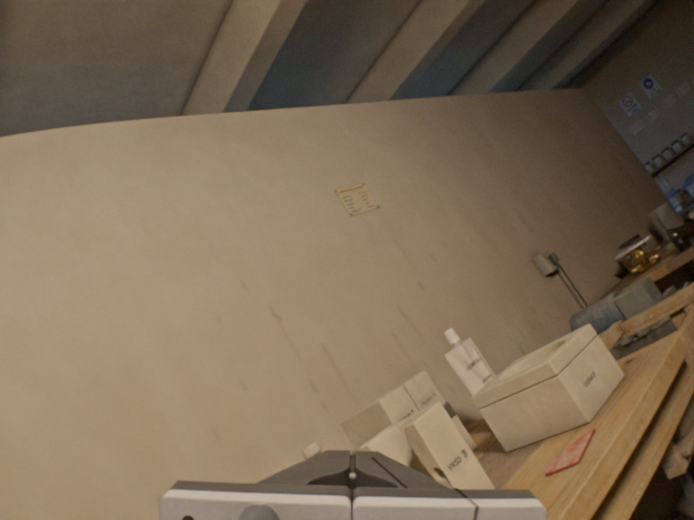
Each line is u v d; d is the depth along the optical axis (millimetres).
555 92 3324
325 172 1744
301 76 2653
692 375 984
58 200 1198
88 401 1019
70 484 925
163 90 2190
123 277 1188
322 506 115
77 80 1871
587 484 592
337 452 187
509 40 3464
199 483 125
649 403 749
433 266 1790
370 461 177
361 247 1651
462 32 3165
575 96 3504
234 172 1529
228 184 1494
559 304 2080
